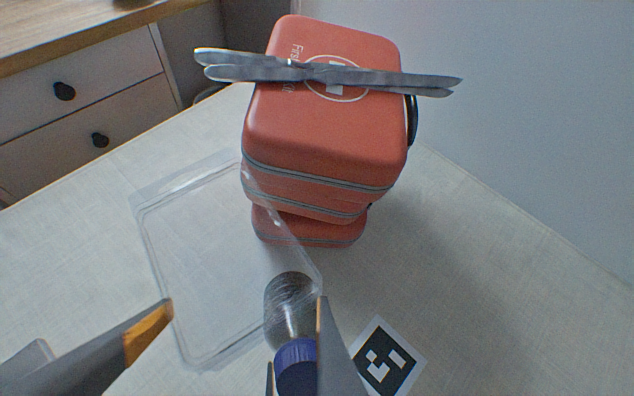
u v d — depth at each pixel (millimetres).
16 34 513
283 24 403
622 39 367
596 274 543
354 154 308
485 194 609
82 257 473
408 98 401
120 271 468
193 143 604
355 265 509
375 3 552
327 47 394
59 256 470
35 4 558
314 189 350
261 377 416
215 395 401
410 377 433
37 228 489
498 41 456
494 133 545
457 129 591
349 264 509
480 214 584
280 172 327
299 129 311
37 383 84
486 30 458
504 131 531
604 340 486
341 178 325
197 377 409
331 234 460
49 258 467
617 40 371
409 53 565
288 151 303
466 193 606
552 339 479
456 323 477
